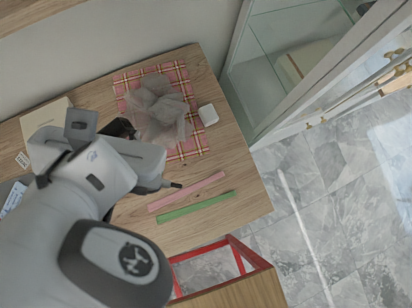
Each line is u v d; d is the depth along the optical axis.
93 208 0.260
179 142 0.783
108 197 0.266
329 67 0.489
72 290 0.179
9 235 0.179
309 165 1.713
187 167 0.774
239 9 0.770
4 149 0.741
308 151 1.730
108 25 0.611
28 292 0.158
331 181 1.705
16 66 0.580
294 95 0.669
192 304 0.724
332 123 1.781
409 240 1.667
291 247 1.609
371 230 1.662
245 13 0.724
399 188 1.734
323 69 0.510
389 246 1.650
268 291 0.745
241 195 0.770
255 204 0.768
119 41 0.695
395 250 1.647
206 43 0.908
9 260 0.164
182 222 0.745
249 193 0.772
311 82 0.571
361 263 1.615
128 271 0.198
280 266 1.582
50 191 0.231
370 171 1.740
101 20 0.582
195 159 0.779
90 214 0.253
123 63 0.814
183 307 0.720
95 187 0.257
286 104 0.731
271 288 0.747
